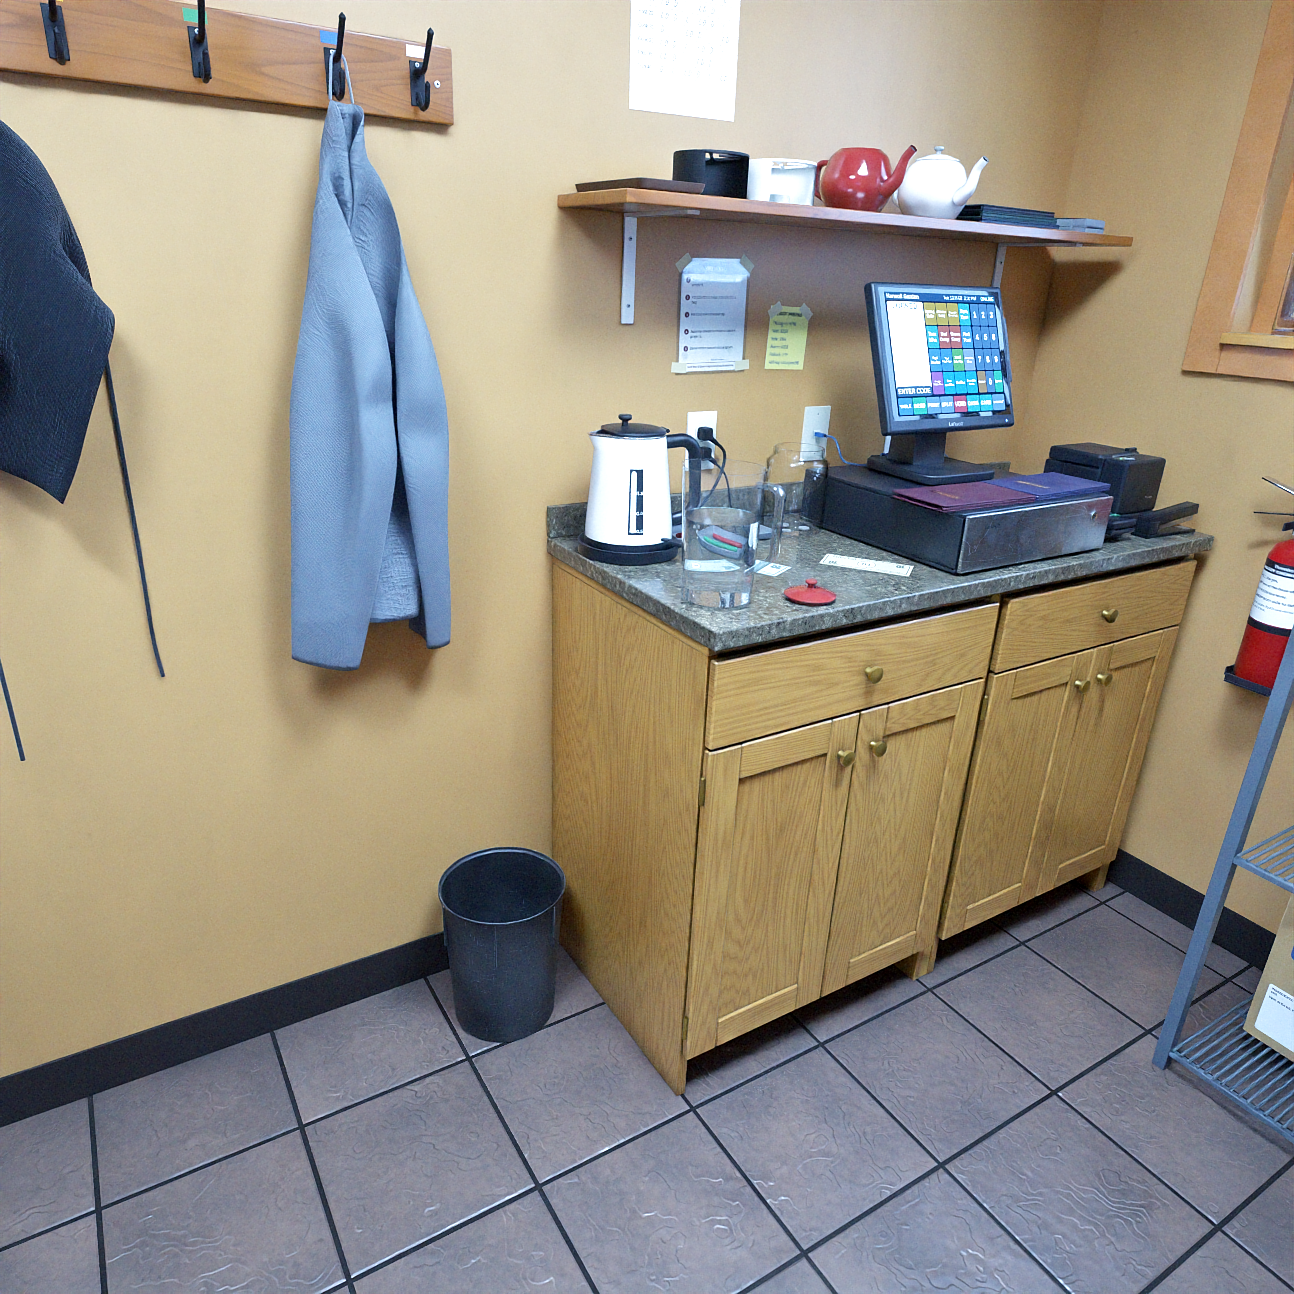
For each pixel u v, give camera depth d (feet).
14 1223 4.636
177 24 3.862
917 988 6.446
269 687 5.099
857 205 5.421
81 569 4.420
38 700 4.516
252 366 4.509
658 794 5.080
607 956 6.033
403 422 4.510
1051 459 6.757
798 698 4.777
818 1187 5.000
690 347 5.762
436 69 4.430
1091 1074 5.802
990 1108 5.528
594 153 5.035
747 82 5.363
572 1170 5.042
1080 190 6.953
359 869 5.799
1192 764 6.956
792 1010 5.724
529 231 4.994
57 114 3.809
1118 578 6.002
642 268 5.415
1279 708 4.903
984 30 6.122
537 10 4.637
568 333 5.311
